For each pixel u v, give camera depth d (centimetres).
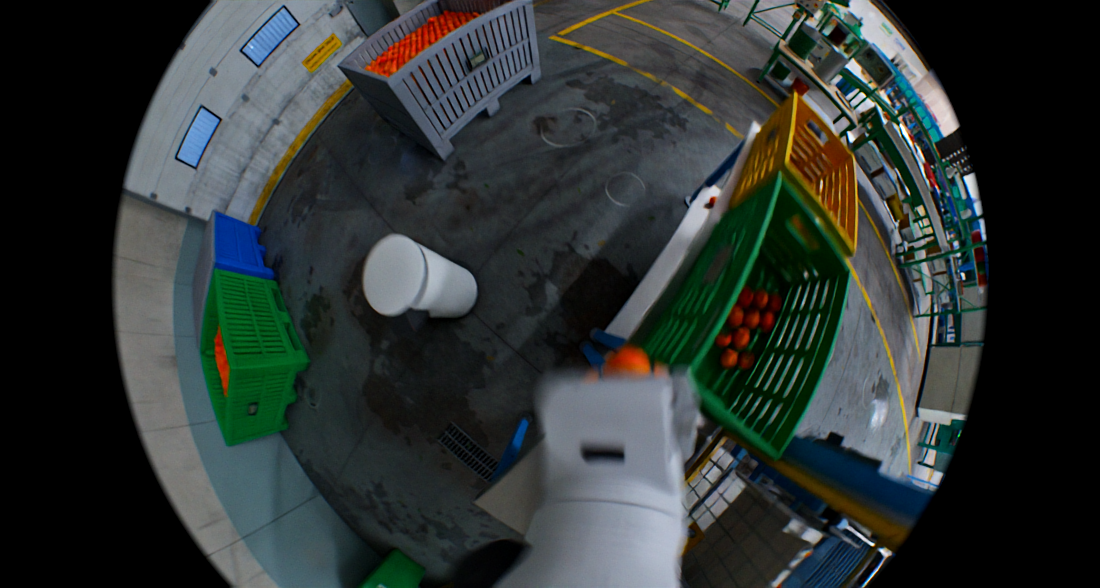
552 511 8.6
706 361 53.2
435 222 144.0
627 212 137.4
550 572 5.3
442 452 121.4
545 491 10.7
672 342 42.1
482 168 148.0
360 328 136.6
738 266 34.5
